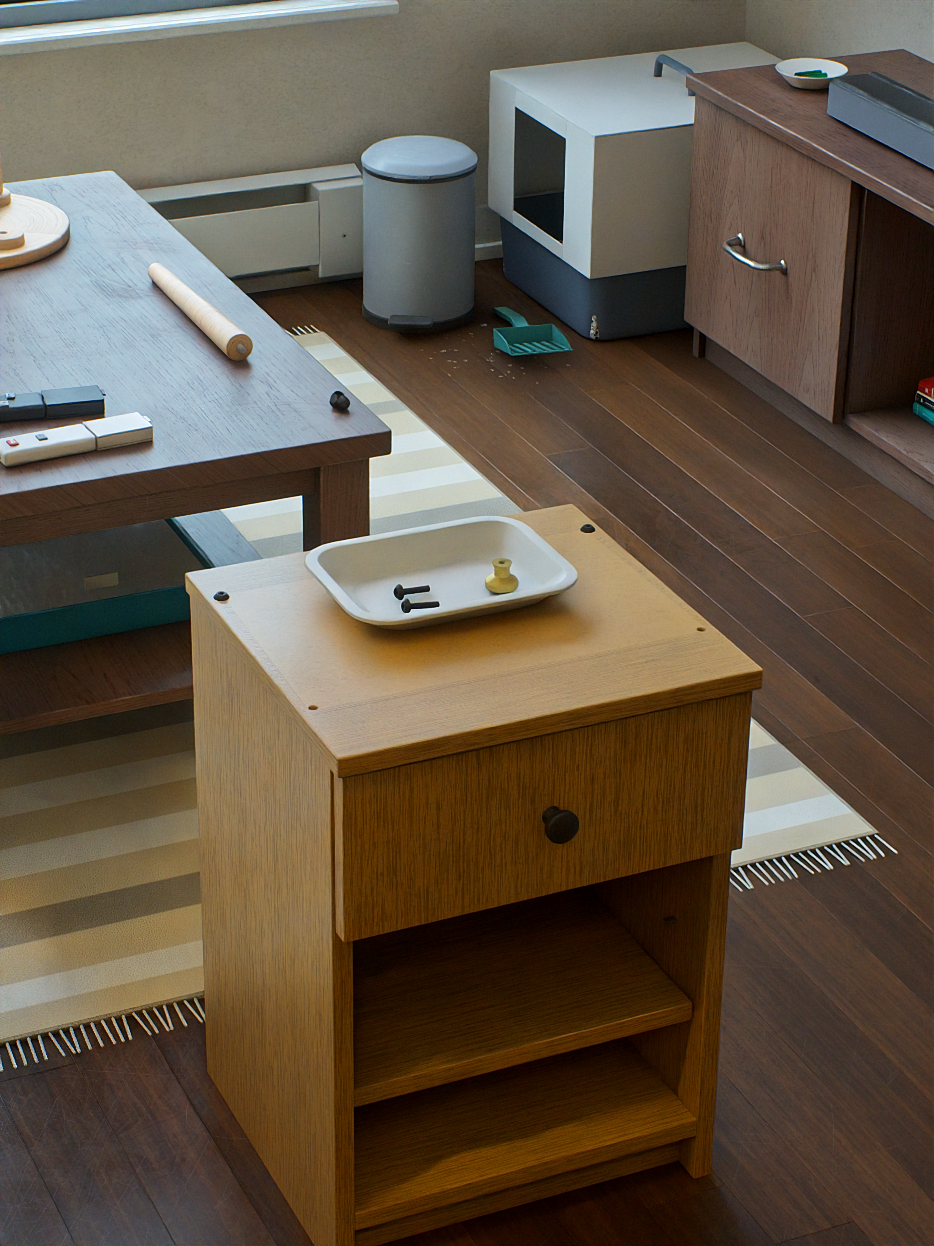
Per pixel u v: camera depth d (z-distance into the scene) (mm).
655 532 3906
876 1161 2663
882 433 4030
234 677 2455
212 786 2578
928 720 3434
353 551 2516
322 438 3083
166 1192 2607
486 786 2309
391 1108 2613
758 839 3169
